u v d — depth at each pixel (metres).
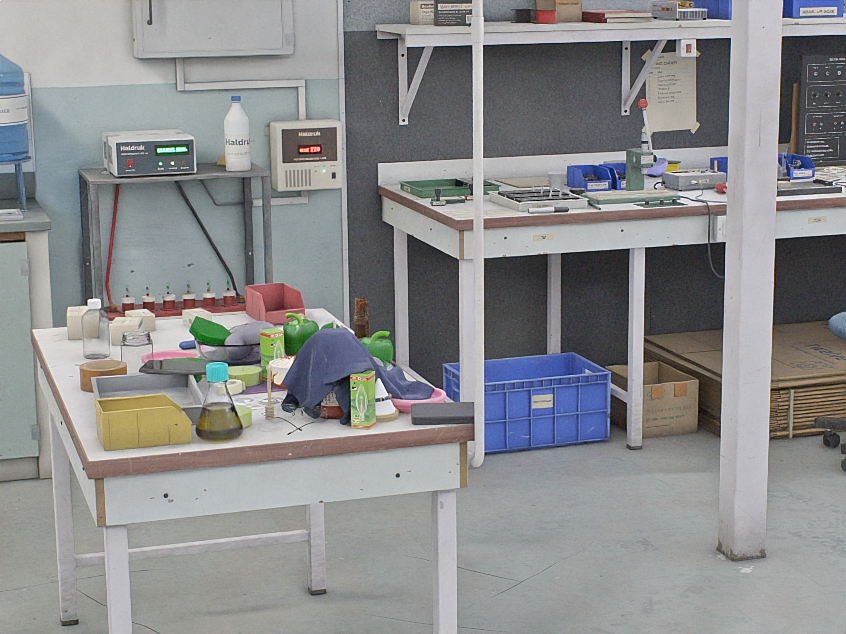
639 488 5.412
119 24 5.886
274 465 3.253
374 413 3.344
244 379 3.643
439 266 6.412
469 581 4.631
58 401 3.623
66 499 4.291
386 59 6.194
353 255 6.302
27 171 5.884
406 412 3.435
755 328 4.634
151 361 3.675
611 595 4.519
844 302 6.972
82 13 5.841
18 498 5.384
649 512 5.180
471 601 4.488
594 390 5.873
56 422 3.853
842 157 6.561
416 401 3.413
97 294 5.683
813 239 6.871
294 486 3.274
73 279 6.010
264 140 6.118
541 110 6.413
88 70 5.885
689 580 4.619
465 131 6.339
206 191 6.091
